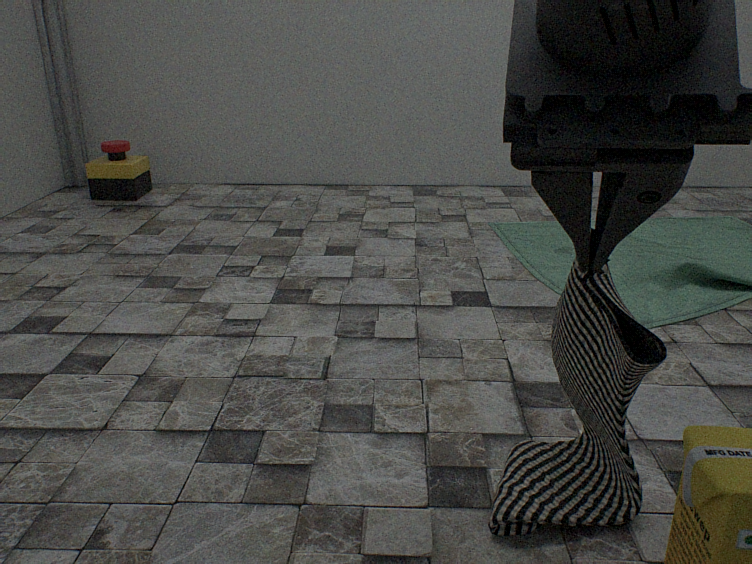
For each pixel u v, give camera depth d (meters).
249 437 0.431
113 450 0.419
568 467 0.395
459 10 0.988
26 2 0.961
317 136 1.060
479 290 0.664
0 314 0.611
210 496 0.379
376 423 0.446
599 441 0.399
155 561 0.334
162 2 0.997
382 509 0.368
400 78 1.025
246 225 0.874
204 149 1.074
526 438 0.430
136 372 0.511
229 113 1.052
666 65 0.225
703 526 0.245
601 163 0.234
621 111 0.229
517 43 0.243
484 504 0.372
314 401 0.472
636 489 0.352
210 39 1.014
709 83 0.220
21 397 0.478
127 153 1.080
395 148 1.063
